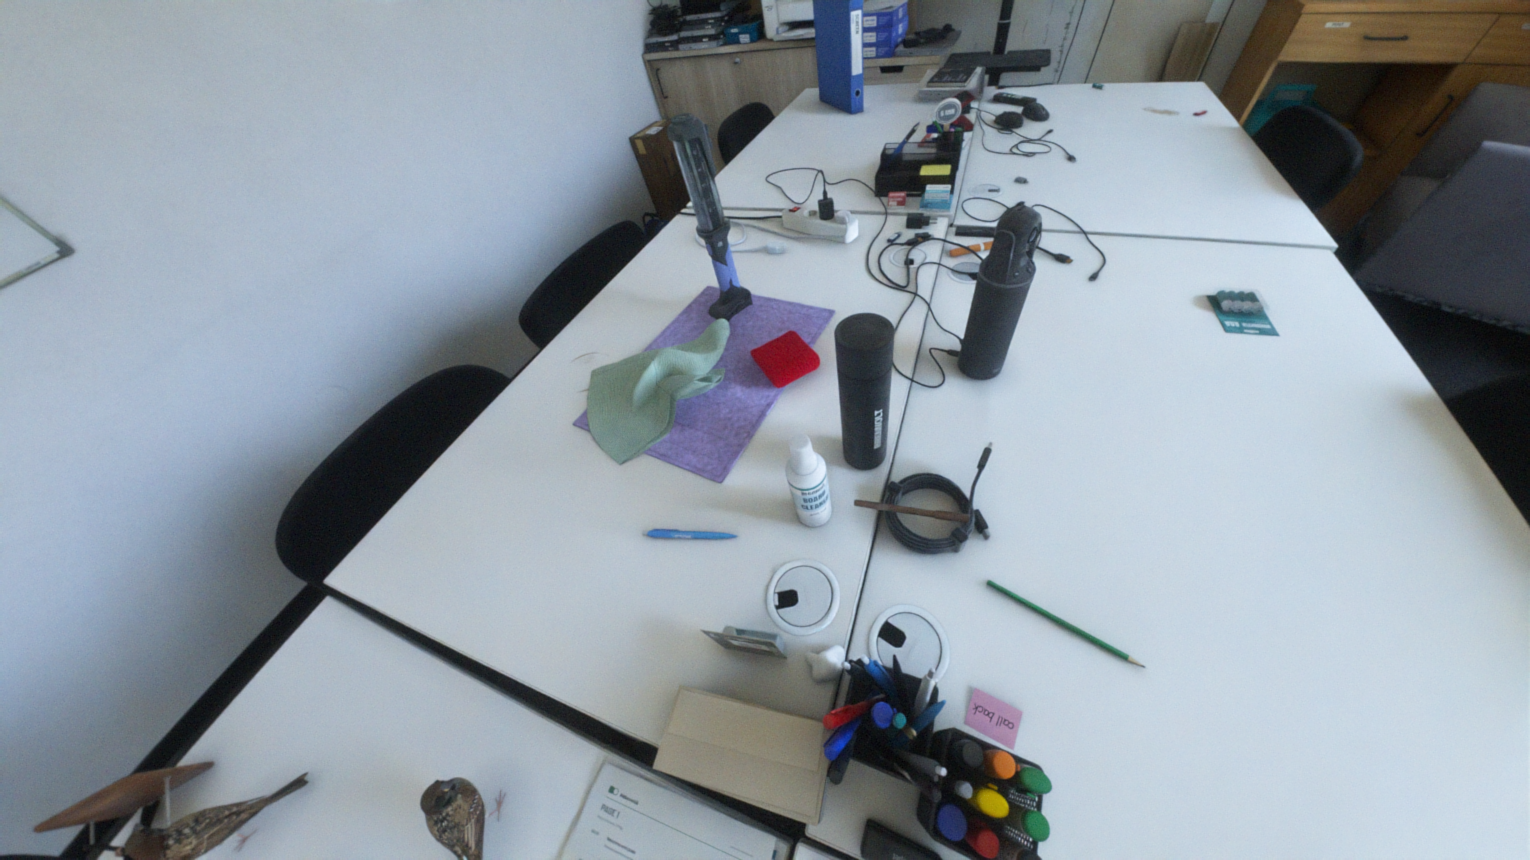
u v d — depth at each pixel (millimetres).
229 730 512
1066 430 643
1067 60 2045
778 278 964
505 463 710
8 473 837
